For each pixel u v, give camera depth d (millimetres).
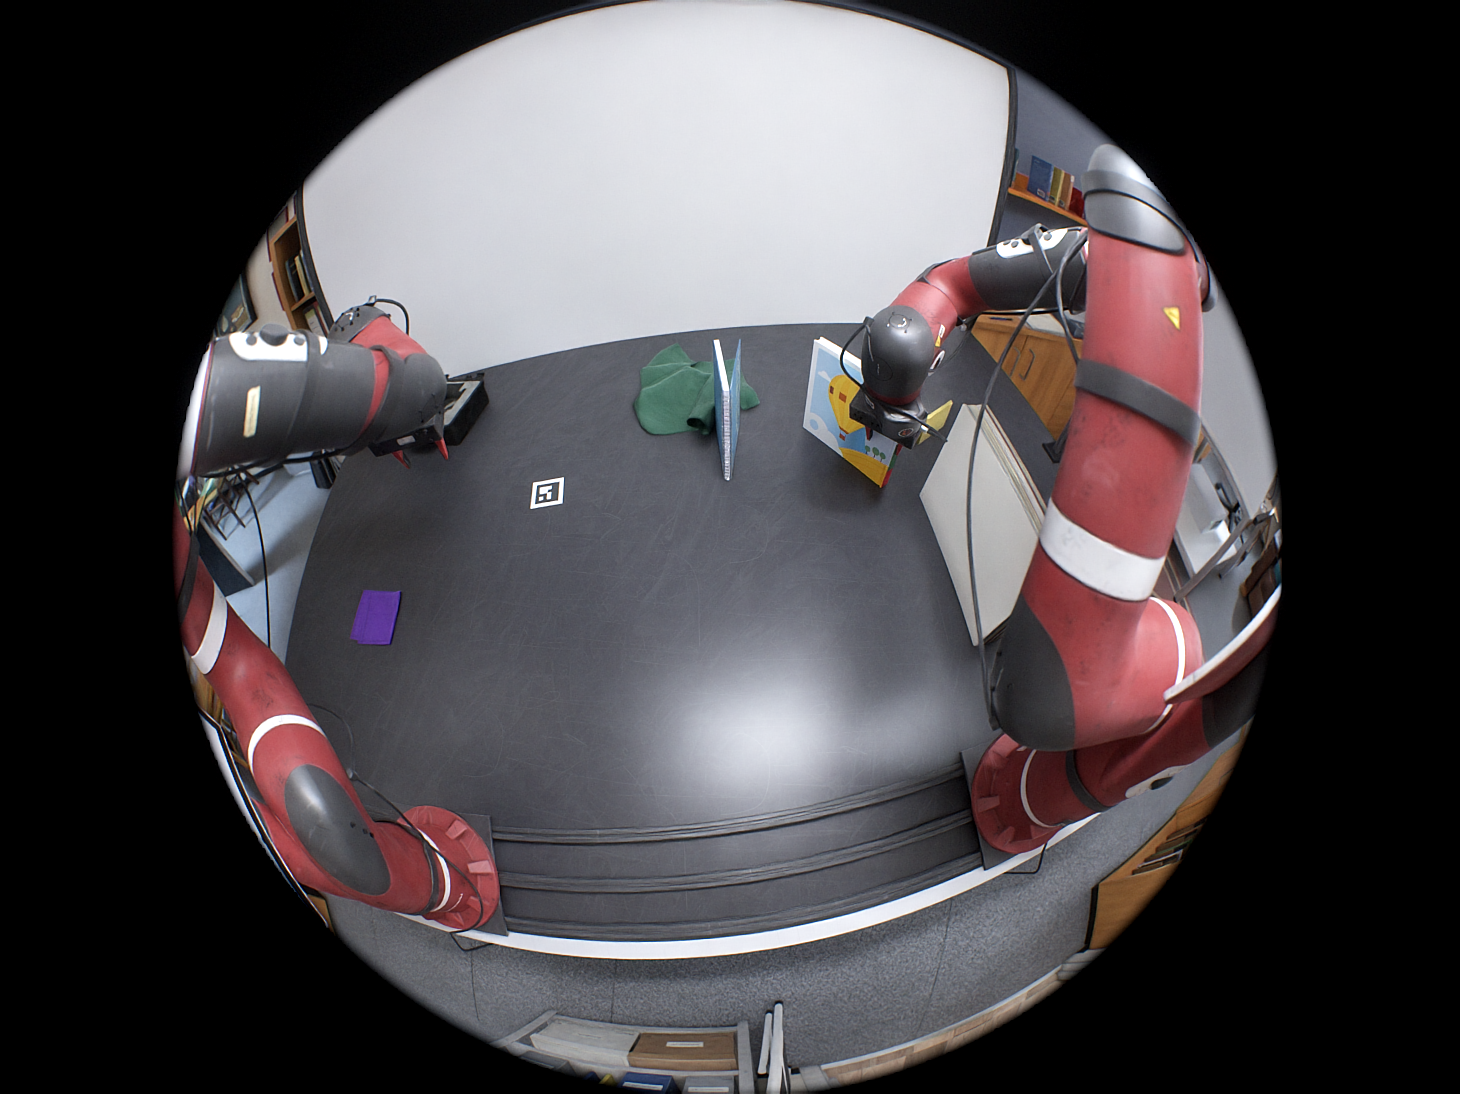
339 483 919
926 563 769
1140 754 271
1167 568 1594
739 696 653
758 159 783
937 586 744
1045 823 404
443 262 832
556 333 1100
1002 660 313
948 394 1032
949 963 835
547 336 1101
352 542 811
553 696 650
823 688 656
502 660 679
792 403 997
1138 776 266
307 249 572
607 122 649
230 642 222
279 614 1513
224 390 112
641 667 678
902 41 434
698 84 597
